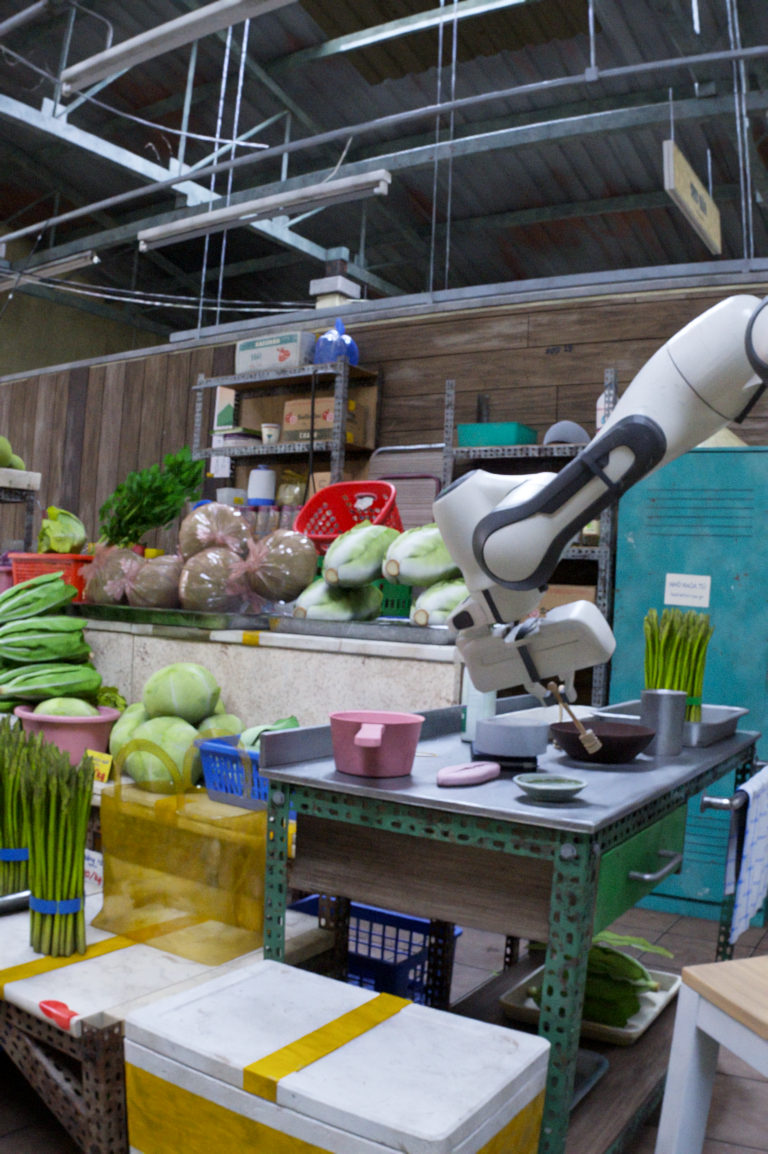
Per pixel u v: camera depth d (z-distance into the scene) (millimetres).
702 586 3075
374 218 8442
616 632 3233
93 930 1546
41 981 1306
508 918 1204
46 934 1404
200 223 3714
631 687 3198
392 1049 1049
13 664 2355
